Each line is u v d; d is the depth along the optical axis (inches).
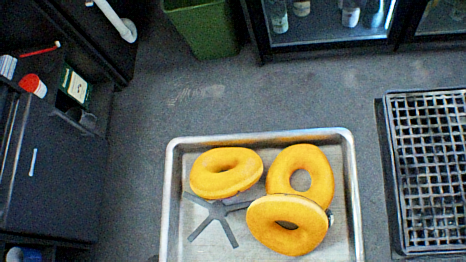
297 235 17.99
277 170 19.36
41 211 43.69
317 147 19.92
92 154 56.17
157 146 66.27
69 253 57.93
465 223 16.62
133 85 72.07
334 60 65.25
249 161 19.16
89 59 60.57
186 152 22.30
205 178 18.56
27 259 46.30
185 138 20.88
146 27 76.73
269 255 19.45
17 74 54.99
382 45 60.24
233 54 68.90
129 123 69.17
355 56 64.71
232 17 61.87
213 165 20.21
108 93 67.42
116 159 67.05
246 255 19.69
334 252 18.84
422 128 19.95
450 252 16.11
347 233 19.00
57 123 48.05
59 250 58.47
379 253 52.76
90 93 67.72
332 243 19.02
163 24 76.05
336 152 20.68
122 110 70.53
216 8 55.35
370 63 63.67
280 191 18.83
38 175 43.68
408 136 18.51
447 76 59.98
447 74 60.10
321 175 18.86
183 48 72.75
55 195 46.64
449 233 17.79
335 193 19.90
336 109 61.98
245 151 20.04
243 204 19.16
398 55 63.13
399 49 61.98
